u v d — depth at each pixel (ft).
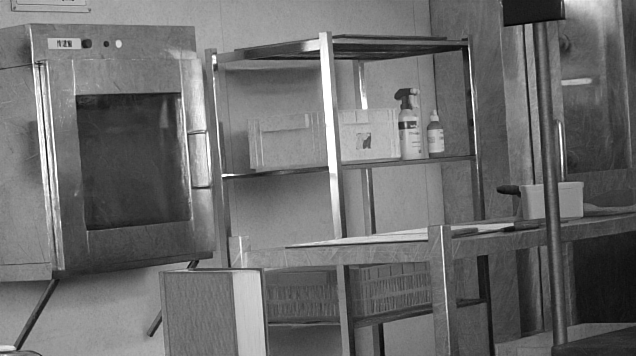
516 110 21.766
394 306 18.525
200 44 18.835
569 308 13.637
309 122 18.089
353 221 20.891
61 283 17.294
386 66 21.405
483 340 19.803
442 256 9.708
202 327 6.035
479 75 21.765
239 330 5.903
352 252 10.145
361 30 21.021
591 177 22.936
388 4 21.442
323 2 20.461
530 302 22.007
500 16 21.496
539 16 9.636
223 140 18.628
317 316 18.454
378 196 21.273
